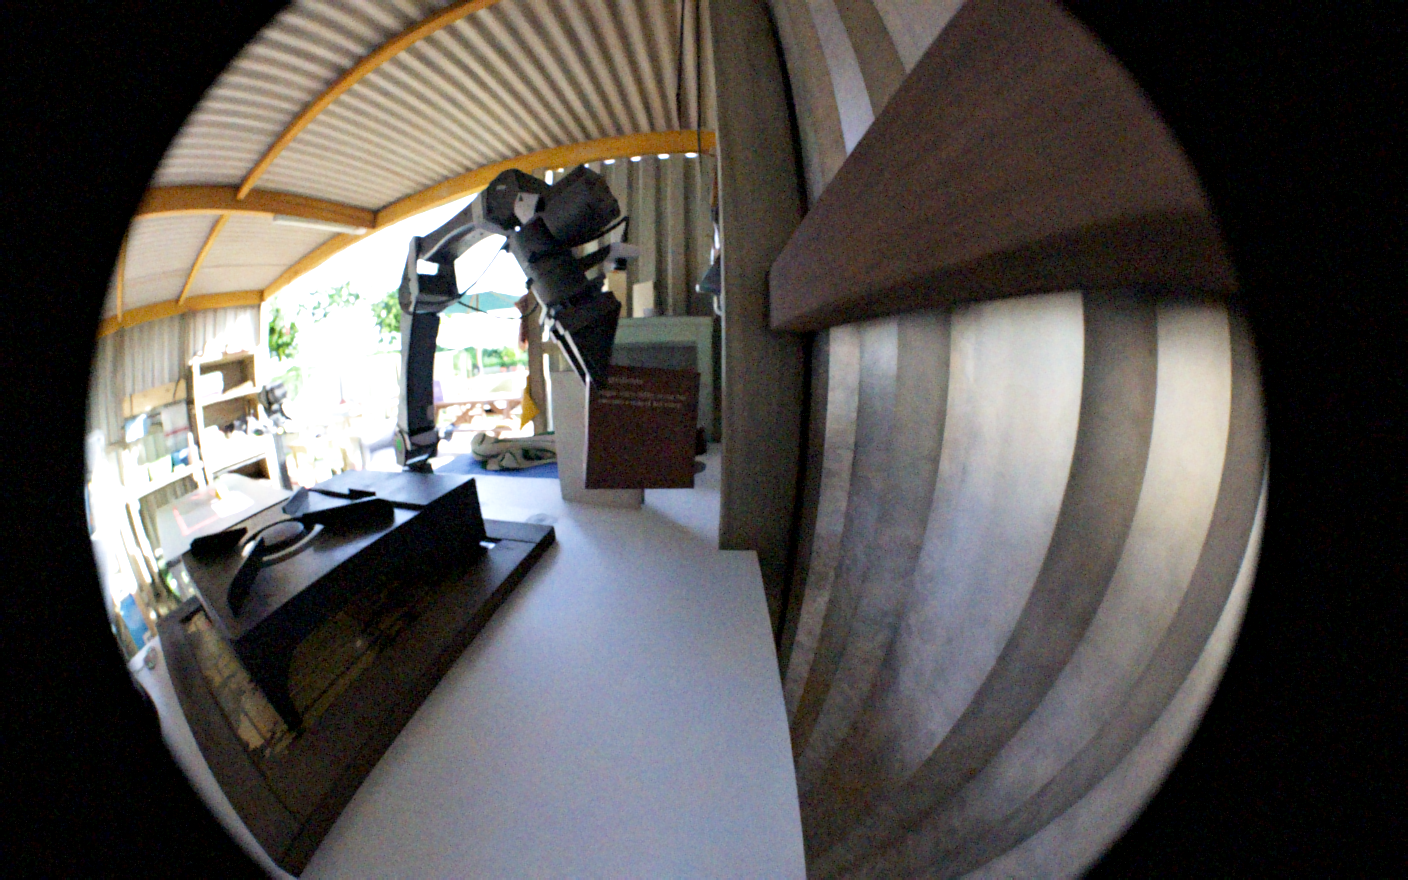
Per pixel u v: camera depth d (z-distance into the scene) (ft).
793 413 1.293
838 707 0.775
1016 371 0.279
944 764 0.294
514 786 0.461
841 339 0.941
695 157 4.213
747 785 0.497
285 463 4.113
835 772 0.748
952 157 0.166
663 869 0.319
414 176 3.910
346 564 0.650
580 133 3.884
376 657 0.648
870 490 0.708
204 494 2.512
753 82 0.949
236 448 4.289
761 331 1.231
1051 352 0.219
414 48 1.244
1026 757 0.181
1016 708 0.231
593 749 0.586
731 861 0.331
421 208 4.510
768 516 1.401
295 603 0.459
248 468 5.284
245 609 0.347
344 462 8.368
